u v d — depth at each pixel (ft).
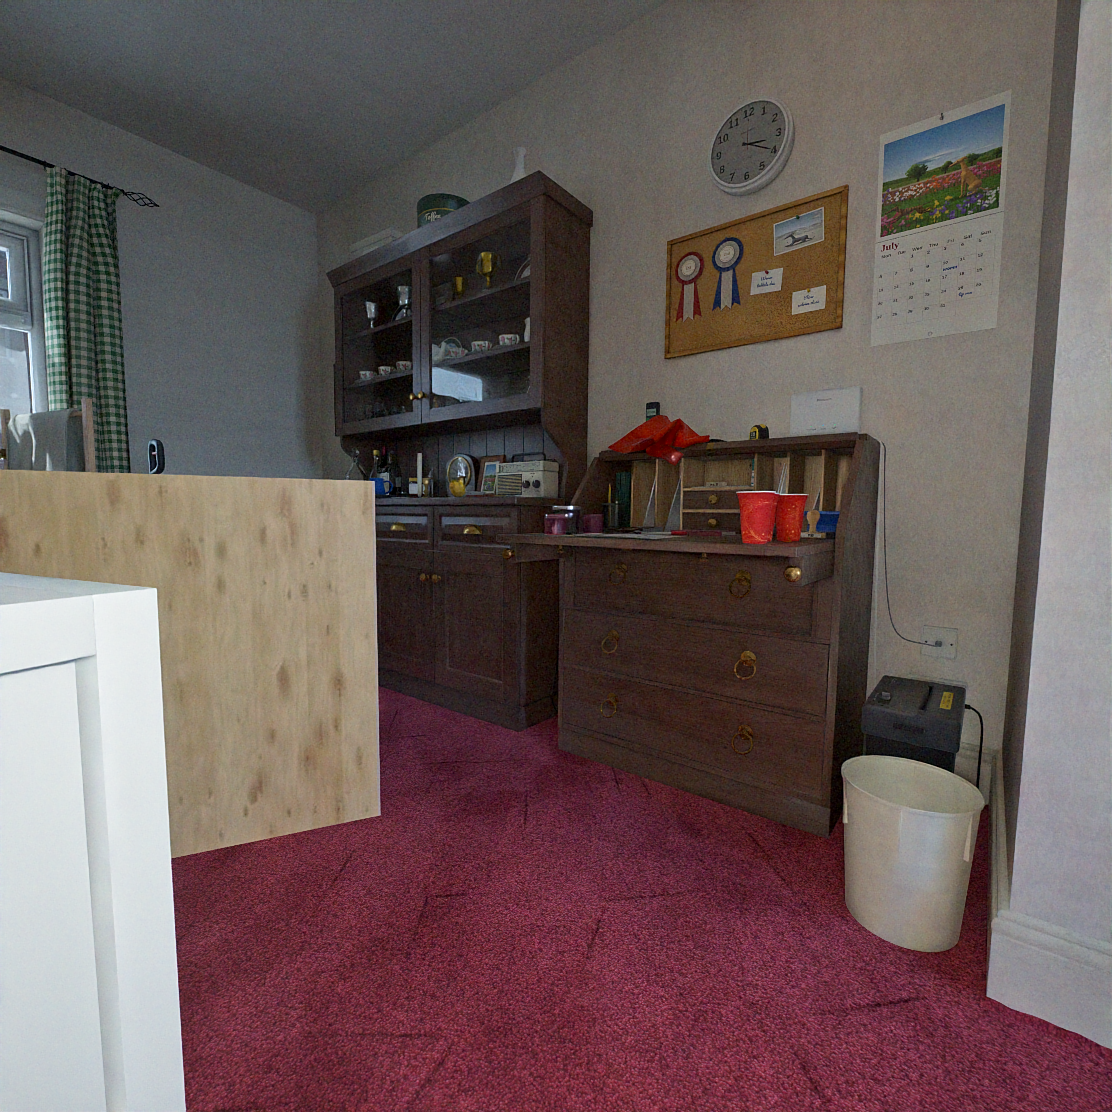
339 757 4.645
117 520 3.887
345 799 4.692
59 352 8.061
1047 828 2.860
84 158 8.490
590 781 5.482
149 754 0.833
